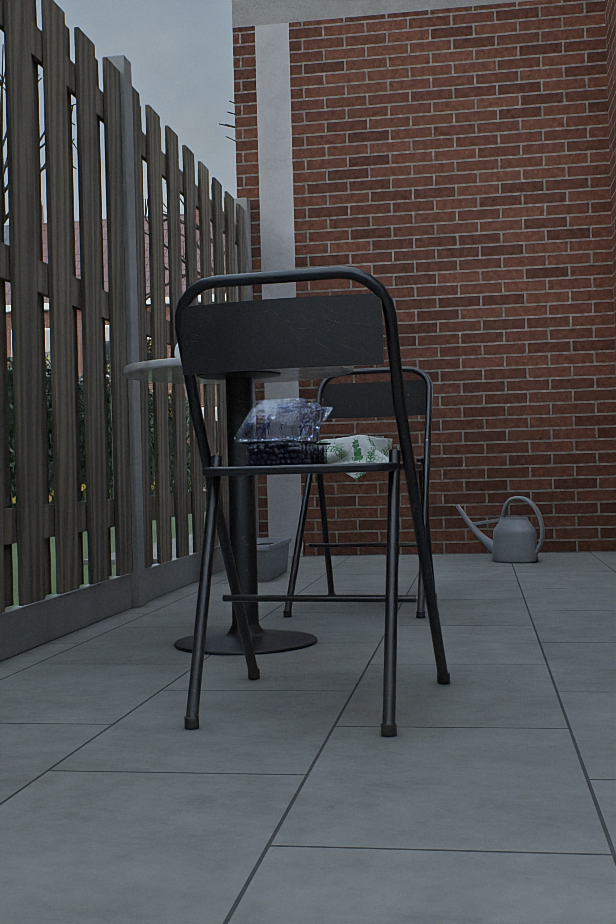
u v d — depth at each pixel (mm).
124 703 2123
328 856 1252
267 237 5673
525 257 5470
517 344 5476
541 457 5457
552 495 5449
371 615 3300
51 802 1489
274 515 5666
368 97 5593
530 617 3164
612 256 5395
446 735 1801
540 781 1525
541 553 5422
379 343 1827
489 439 5497
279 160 5664
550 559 5067
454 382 5524
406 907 1101
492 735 1793
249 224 5630
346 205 5610
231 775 1598
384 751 1710
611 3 5172
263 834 1334
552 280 5450
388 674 1827
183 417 4317
